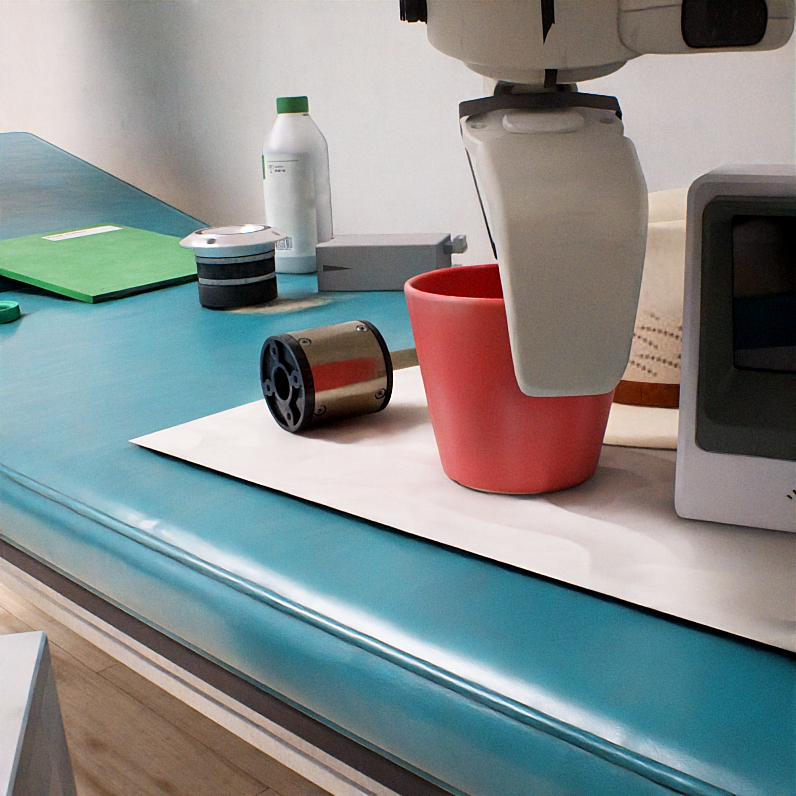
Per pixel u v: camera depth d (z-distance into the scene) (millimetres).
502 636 390
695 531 461
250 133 1497
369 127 1332
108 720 1510
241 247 970
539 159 369
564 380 369
